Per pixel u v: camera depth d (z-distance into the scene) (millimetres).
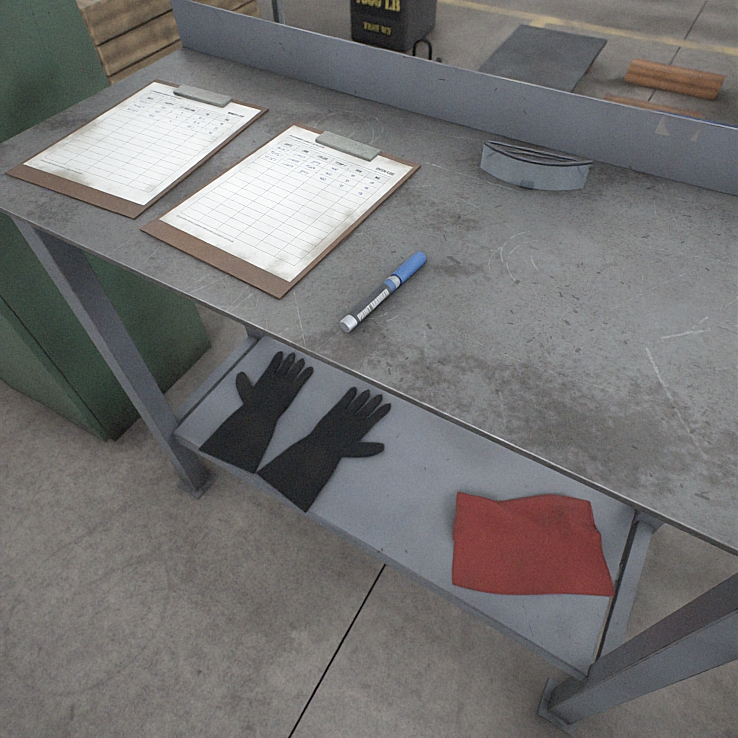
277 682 1259
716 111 2811
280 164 782
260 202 726
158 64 990
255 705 1233
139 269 652
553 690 1229
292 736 1197
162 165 783
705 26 3436
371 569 1411
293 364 1453
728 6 3608
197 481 1522
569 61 2960
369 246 674
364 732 1199
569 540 1130
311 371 1426
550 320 592
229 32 957
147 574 1413
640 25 3476
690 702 1230
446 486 1227
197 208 720
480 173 768
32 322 1259
